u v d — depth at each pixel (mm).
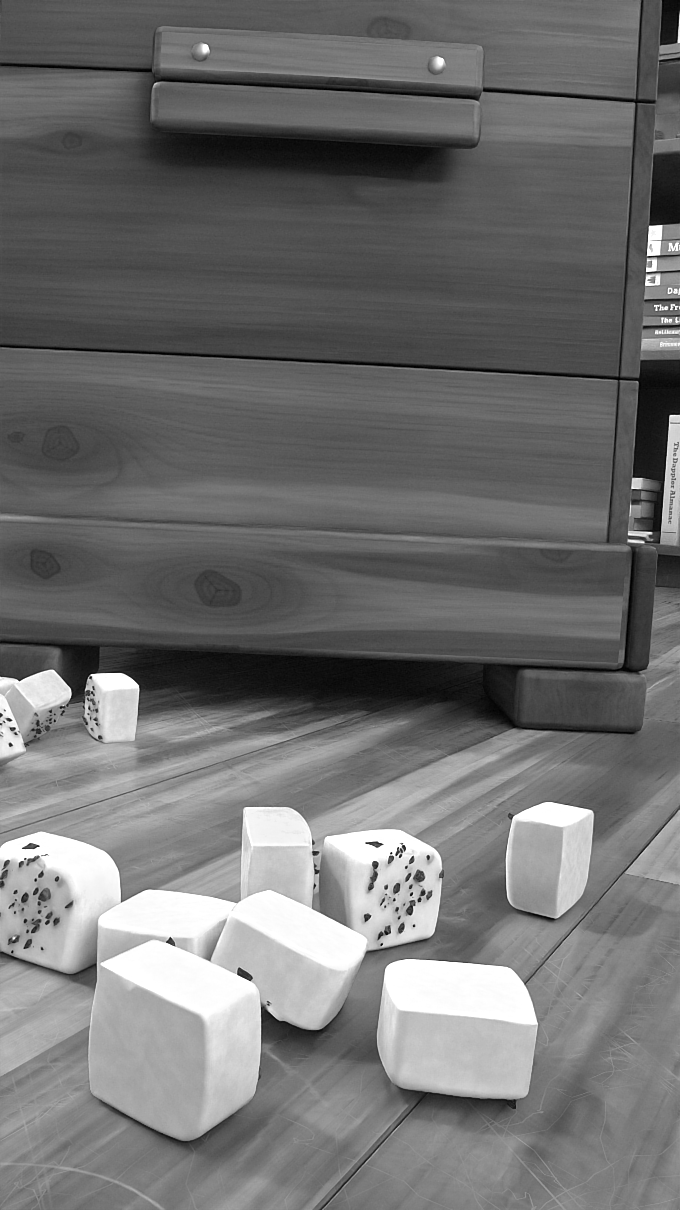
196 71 524
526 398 573
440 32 553
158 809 399
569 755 523
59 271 561
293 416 571
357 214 562
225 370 568
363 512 577
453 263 565
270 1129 198
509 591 568
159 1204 175
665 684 761
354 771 471
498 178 561
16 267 561
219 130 530
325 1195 179
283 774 460
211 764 471
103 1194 176
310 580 566
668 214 2096
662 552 1806
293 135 532
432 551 566
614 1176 188
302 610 567
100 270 562
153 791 423
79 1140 191
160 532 562
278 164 558
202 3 549
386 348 569
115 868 266
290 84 528
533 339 570
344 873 278
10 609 564
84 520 561
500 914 312
